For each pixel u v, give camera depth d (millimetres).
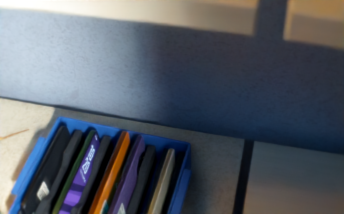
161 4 226
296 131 710
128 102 757
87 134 703
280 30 567
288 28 219
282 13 546
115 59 683
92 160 659
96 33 650
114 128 671
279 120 700
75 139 680
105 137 680
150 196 625
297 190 657
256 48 600
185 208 648
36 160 639
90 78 733
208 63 643
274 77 632
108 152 685
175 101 725
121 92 741
